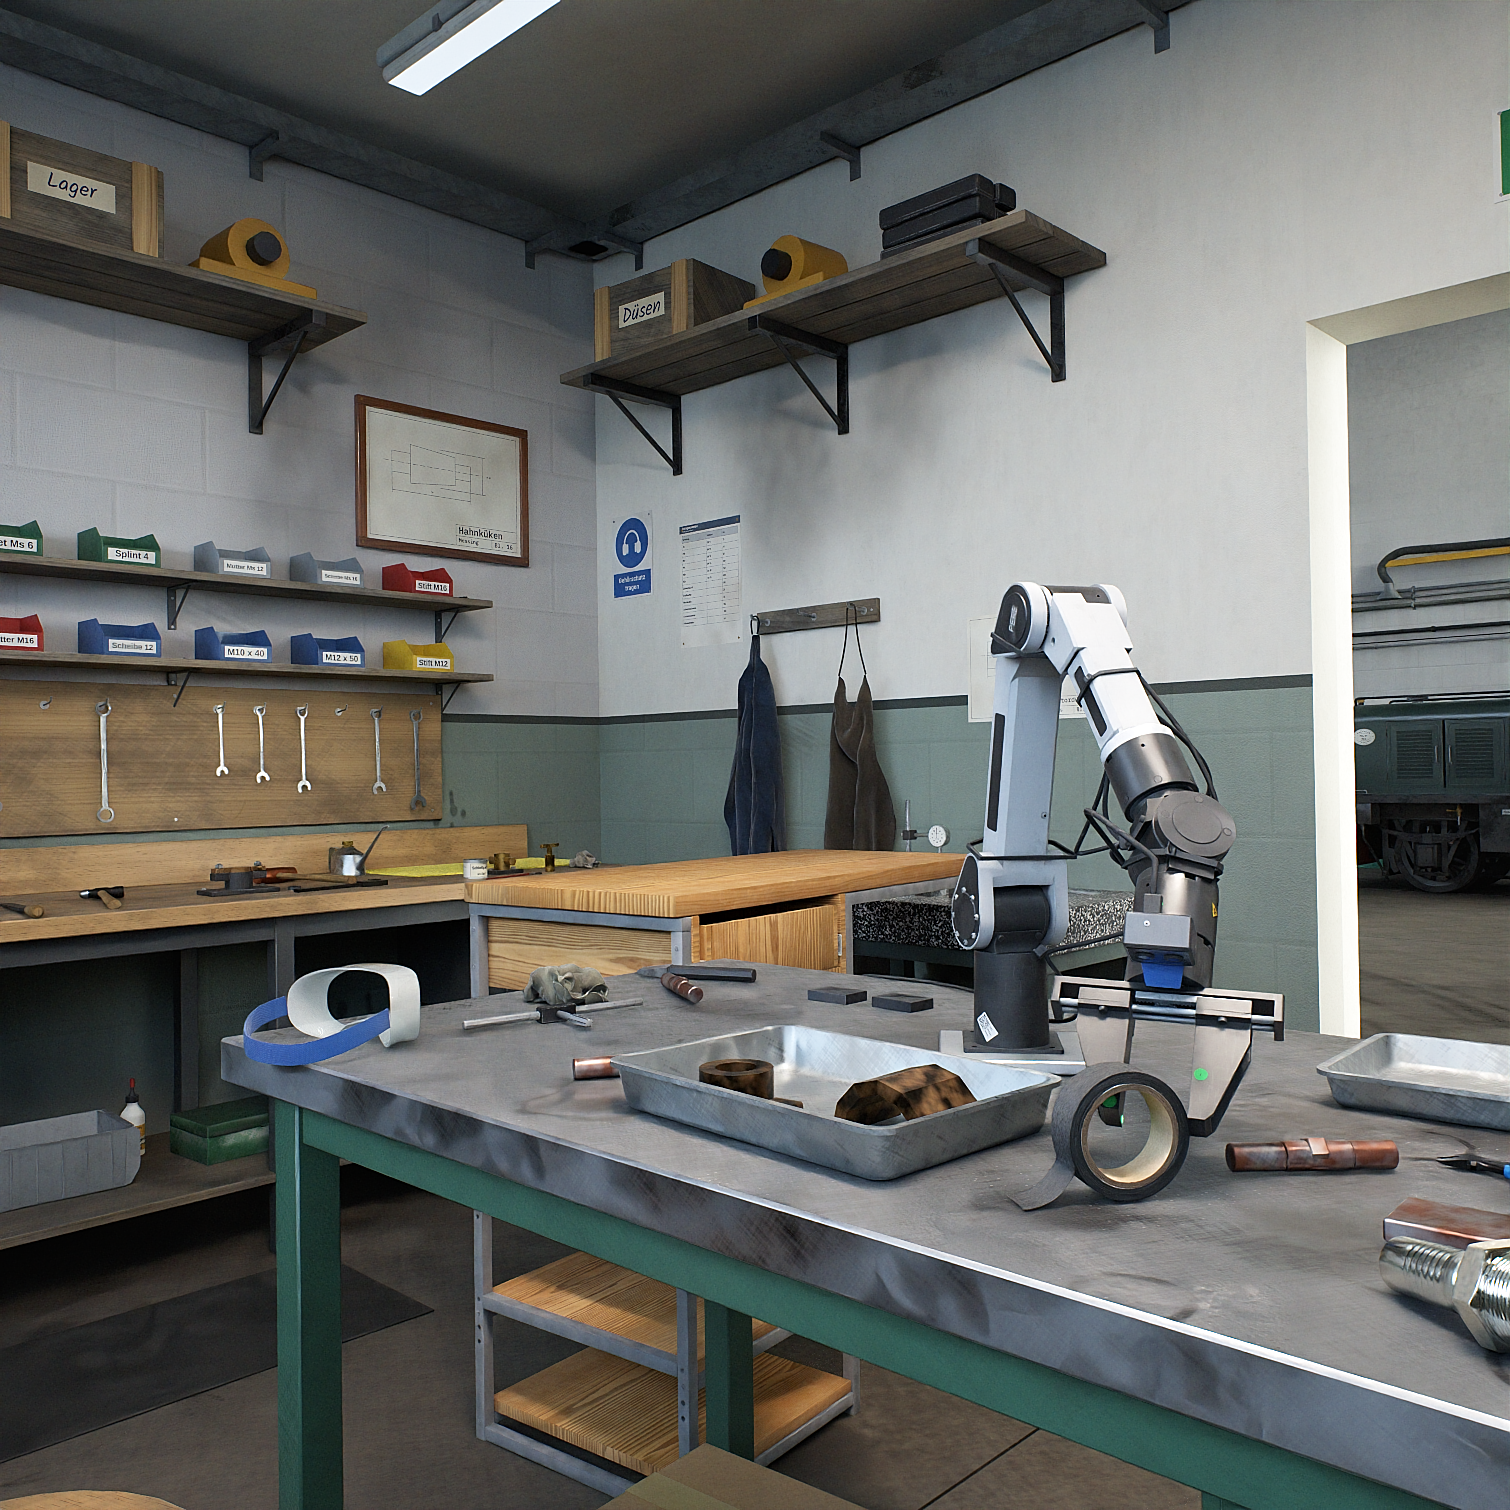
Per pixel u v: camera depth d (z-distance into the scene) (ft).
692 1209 2.907
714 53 12.177
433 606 13.892
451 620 14.104
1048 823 3.964
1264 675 10.249
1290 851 10.109
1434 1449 1.850
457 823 14.437
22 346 11.379
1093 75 11.277
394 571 13.590
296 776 13.049
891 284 11.546
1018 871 3.953
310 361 13.300
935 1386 2.635
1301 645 10.050
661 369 13.889
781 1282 2.927
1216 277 10.517
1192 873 3.034
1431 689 49.560
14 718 11.228
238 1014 12.632
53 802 11.437
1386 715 39.301
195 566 12.318
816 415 13.474
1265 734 10.243
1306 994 10.025
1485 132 9.165
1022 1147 3.115
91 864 11.608
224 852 12.466
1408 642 50.124
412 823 14.034
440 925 12.944
